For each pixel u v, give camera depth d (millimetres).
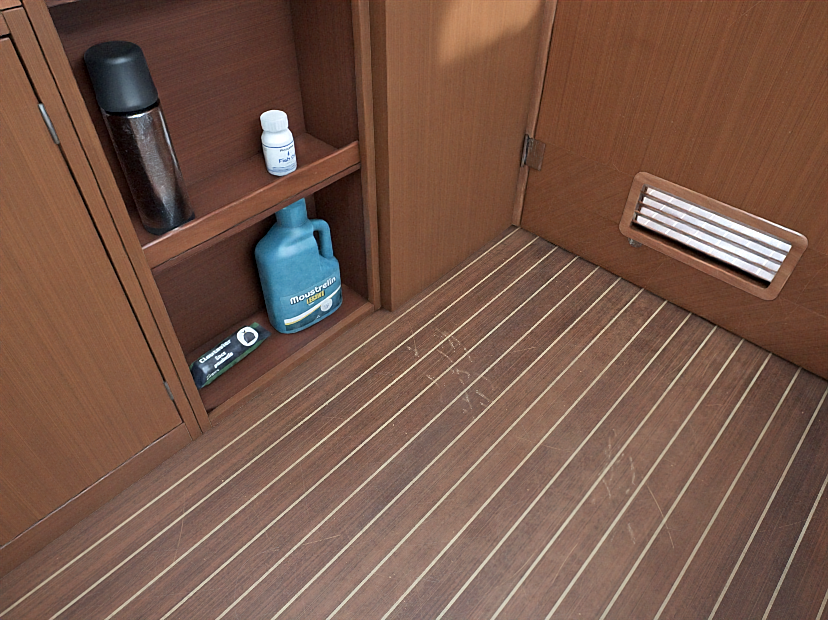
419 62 972
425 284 1348
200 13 873
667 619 851
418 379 1163
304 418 1093
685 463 1036
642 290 1362
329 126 1075
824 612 861
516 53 1172
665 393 1147
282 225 1089
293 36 1012
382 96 962
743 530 949
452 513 963
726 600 871
